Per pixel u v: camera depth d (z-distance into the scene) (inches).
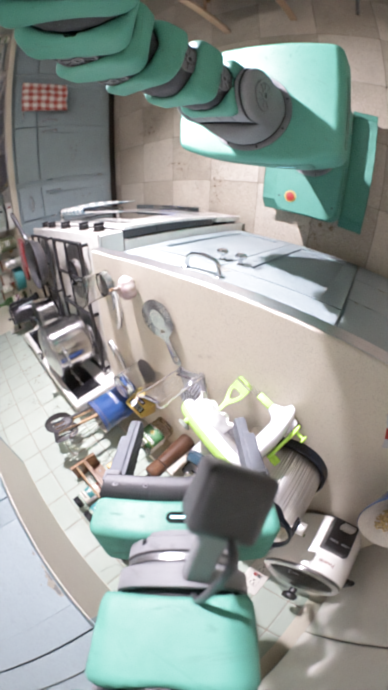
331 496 14.76
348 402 11.28
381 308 16.95
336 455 13.17
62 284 35.50
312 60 5.71
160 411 29.57
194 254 20.12
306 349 12.15
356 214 25.27
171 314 19.33
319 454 14.29
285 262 26.38
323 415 12.93
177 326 19.48
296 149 11.24
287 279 21.25
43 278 36.89
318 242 36.10
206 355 18.55
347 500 13.58
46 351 31.71
